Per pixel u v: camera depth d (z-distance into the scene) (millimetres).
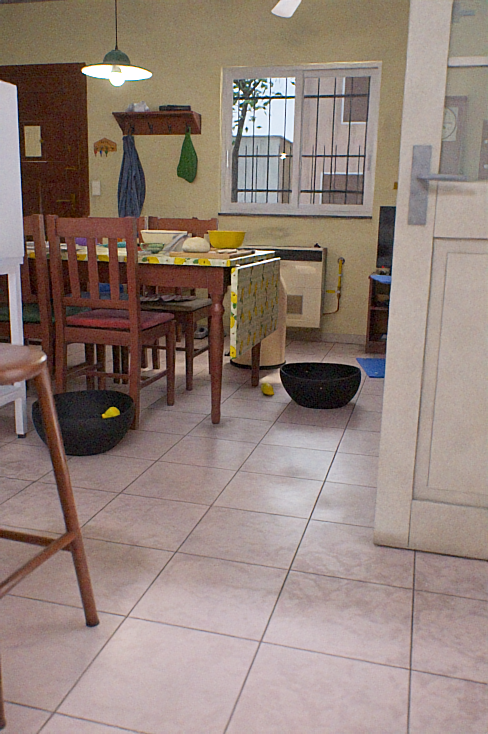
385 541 1954
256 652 1475
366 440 2914
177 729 1249
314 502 2264
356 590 1732
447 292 1777
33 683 1362
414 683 1388
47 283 3001
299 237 5153
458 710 1314
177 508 2192
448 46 1653
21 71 5463
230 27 4976
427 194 1731
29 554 1875
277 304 3715
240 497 2290
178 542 1964
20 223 2662
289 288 5061
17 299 2710
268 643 1508
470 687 1380
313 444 2846
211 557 1882
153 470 2514
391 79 4759
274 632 1548
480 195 1701
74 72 5364
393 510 1929
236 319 2917
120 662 1432
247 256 3152
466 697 1351
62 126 5483
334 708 1312
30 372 1271
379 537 1956
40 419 2592
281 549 1937
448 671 1428
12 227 2613
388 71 4753
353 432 3019
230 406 3388
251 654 1468
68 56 5346
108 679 1379
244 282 2992
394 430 1881
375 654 1478
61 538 1449
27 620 1572
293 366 3618
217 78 5075
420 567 1854
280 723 1270
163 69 5168
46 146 5555
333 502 2267
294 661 1448
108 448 2672
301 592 1717
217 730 1249
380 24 4706
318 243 5124
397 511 1926
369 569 1837
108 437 2609
